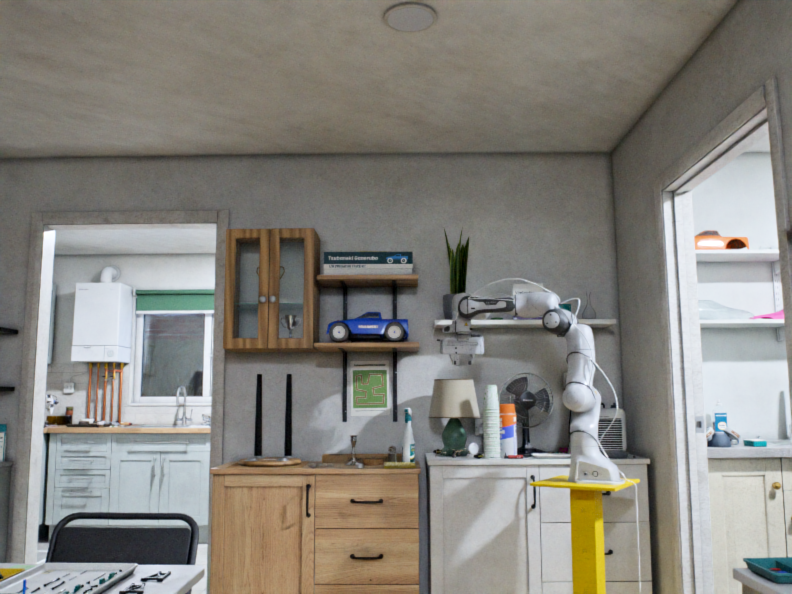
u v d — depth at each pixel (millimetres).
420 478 3611
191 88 3017
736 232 3764
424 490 3603
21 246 3799
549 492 3170
